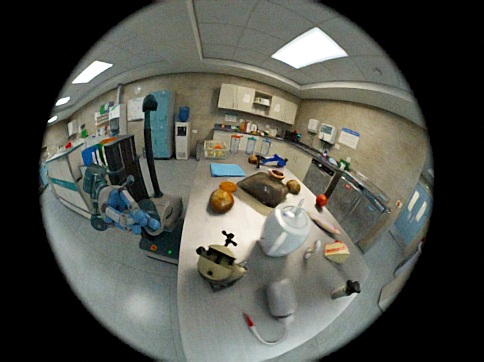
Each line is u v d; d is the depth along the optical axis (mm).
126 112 1842
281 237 192
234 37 688
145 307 288
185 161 2692
